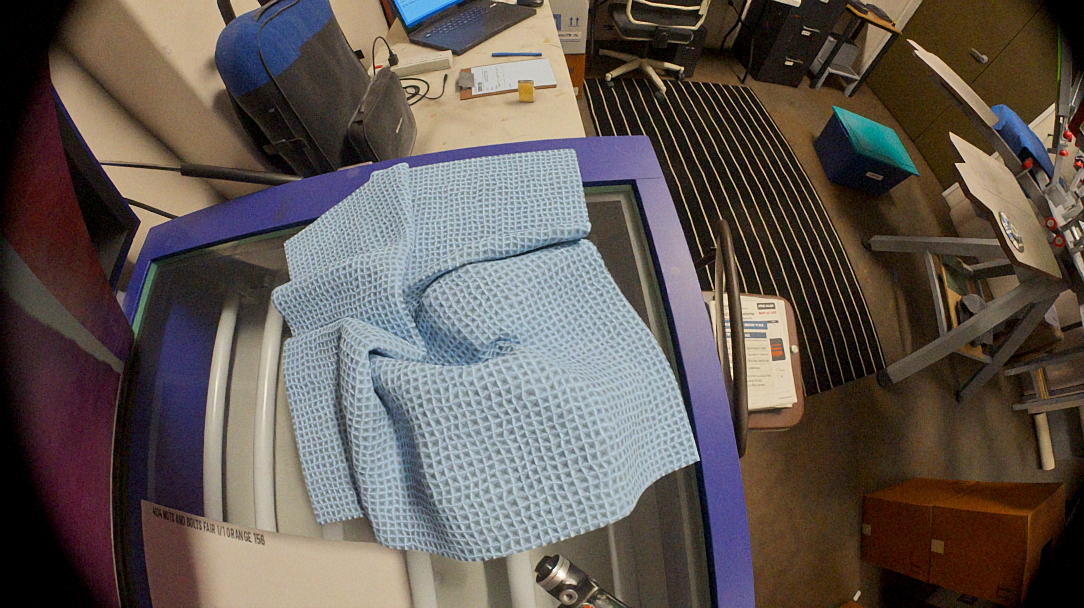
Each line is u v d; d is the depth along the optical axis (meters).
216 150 0.370
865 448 1.031
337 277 0.209
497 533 0.136
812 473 1.010
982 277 0.994
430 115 0.688
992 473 0.872
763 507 0.972
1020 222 0.383
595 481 0.147
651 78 1.780
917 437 1.024
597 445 0.154
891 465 0.987
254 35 0.245
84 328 0.086
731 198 1.516
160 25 0.181
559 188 0.274
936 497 0.663
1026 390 1.014
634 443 0.180
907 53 1.684
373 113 0.439
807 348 1.214
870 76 2.171
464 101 0.707
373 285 0.206
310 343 0.209
